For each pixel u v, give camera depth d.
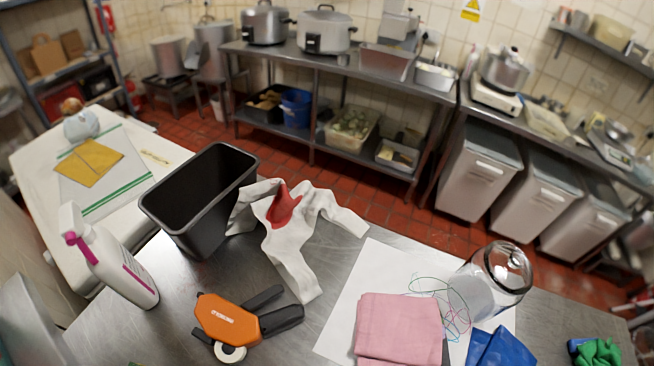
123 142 0.801
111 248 0.311
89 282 0.436
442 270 0.541
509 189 1.497
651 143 1.081
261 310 0.447
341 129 1.975
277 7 1.555
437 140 2.063
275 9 1.507
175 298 0.434
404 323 0.425
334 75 2.118
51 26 1.337
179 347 0.366
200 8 2.195
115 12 1.852
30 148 0.730
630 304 1.140
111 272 0.298
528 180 1.260
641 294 1.079
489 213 1.858
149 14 2.229
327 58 1.512
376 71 1.335
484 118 1.180
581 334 0.398
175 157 0.766
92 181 0.637
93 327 0.346
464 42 1.485
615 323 0.403
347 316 0.454
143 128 0.887
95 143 0.768
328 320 0.445
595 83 1.148
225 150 0.593
